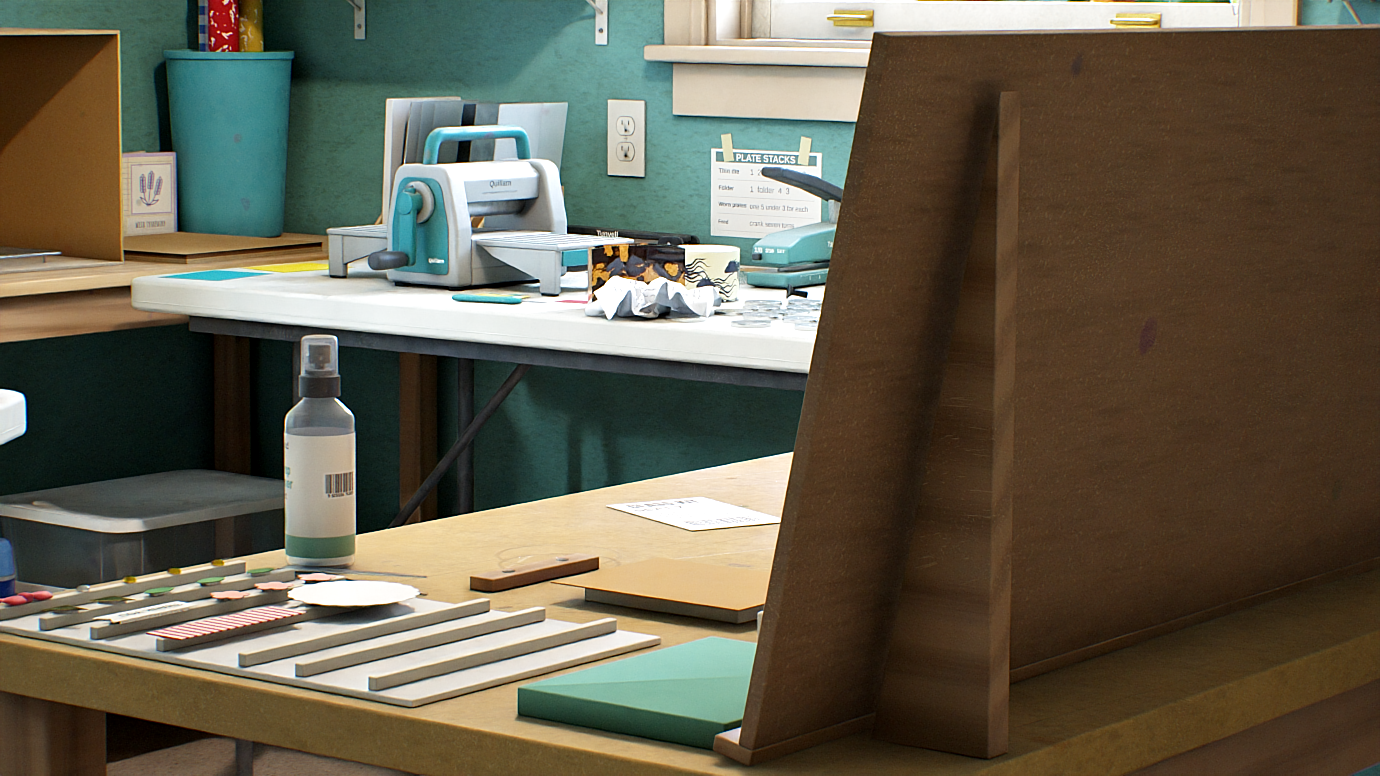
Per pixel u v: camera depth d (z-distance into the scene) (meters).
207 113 5.178
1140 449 1.686
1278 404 1.804
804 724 1.496
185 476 5.222
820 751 1.501
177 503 4.951
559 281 4.302
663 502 2.213
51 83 4.804
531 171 4.502
